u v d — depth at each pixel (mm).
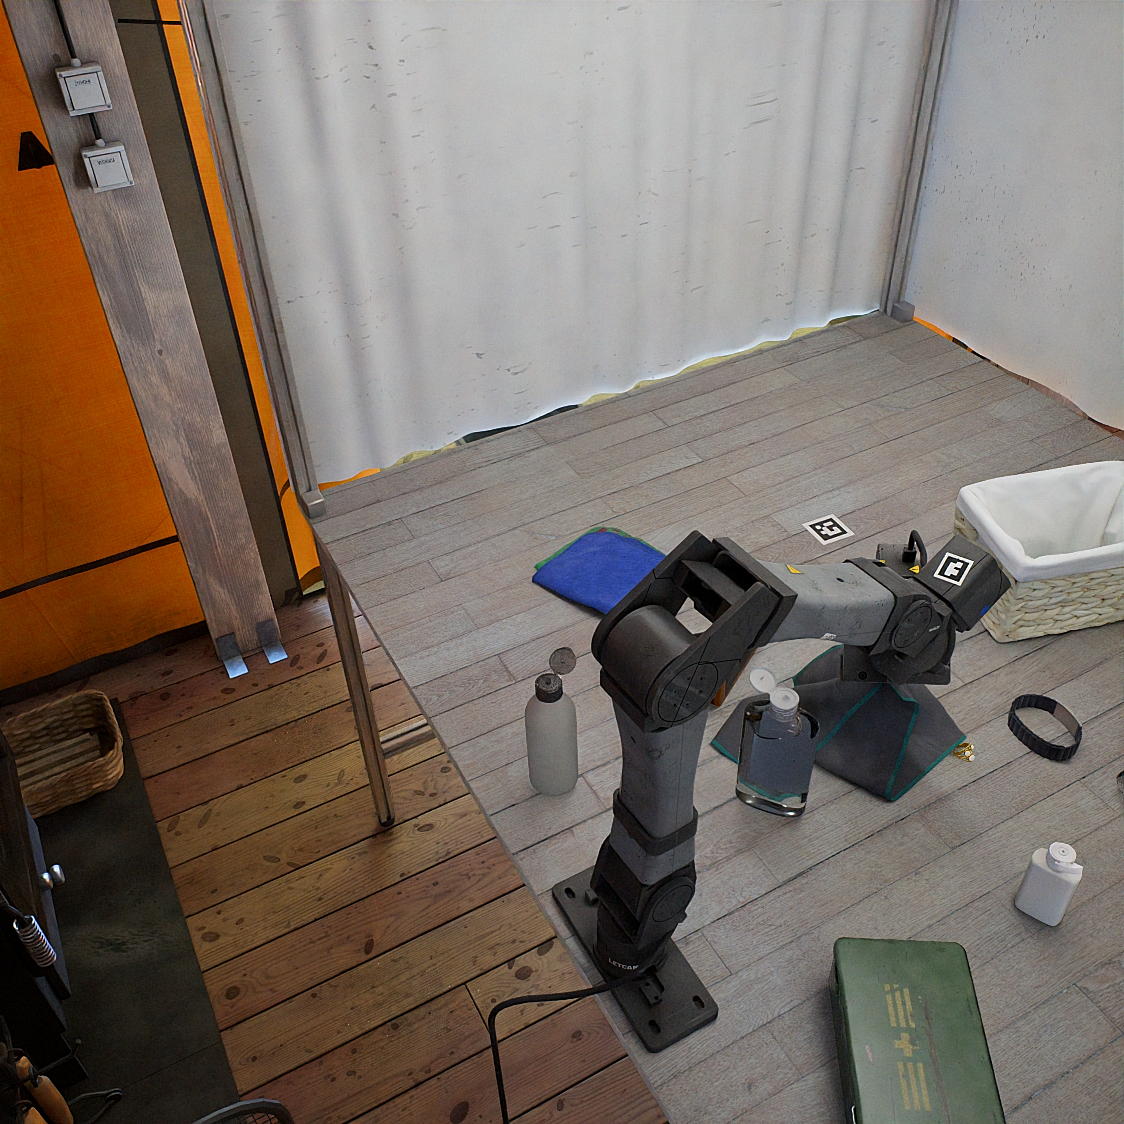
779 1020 985
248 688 2379
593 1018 1782
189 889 1995
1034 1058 951
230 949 1900
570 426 1743
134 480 2219
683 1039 974
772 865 1109
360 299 1497
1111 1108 917
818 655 1334
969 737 1228
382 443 1645
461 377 1670
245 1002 1824
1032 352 1780
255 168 1341
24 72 1733
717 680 794
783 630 822
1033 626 1321
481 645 1368
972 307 1858
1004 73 1648
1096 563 1256
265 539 2446
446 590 1450
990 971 1014
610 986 978
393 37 1330
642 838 895
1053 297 1710
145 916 1951
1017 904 1057
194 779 2191
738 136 1658
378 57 1335
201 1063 1743
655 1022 978
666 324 1786
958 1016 914
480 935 1903
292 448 1534
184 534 2219
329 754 2229
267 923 1936
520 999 994
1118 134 1527
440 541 1530
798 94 1665
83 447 2125
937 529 1512
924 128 1770
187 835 2087
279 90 1300
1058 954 1024
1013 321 1785
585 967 1031
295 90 1313
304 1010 1809
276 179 1357
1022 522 1375
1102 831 1126
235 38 1248
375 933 1914
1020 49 1608
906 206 1857
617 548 1477
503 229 1544
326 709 2325
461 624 1399
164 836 2087
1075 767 1190
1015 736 1226
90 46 1665
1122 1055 950
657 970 1011
